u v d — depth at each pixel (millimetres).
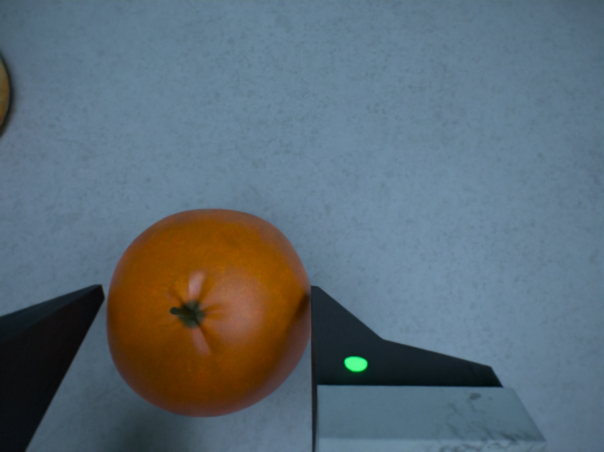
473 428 66
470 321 217
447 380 79
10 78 250
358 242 227
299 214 230
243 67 249
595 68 244
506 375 212
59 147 241
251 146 239
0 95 232
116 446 209
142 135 242
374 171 234
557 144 235
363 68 247
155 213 232
